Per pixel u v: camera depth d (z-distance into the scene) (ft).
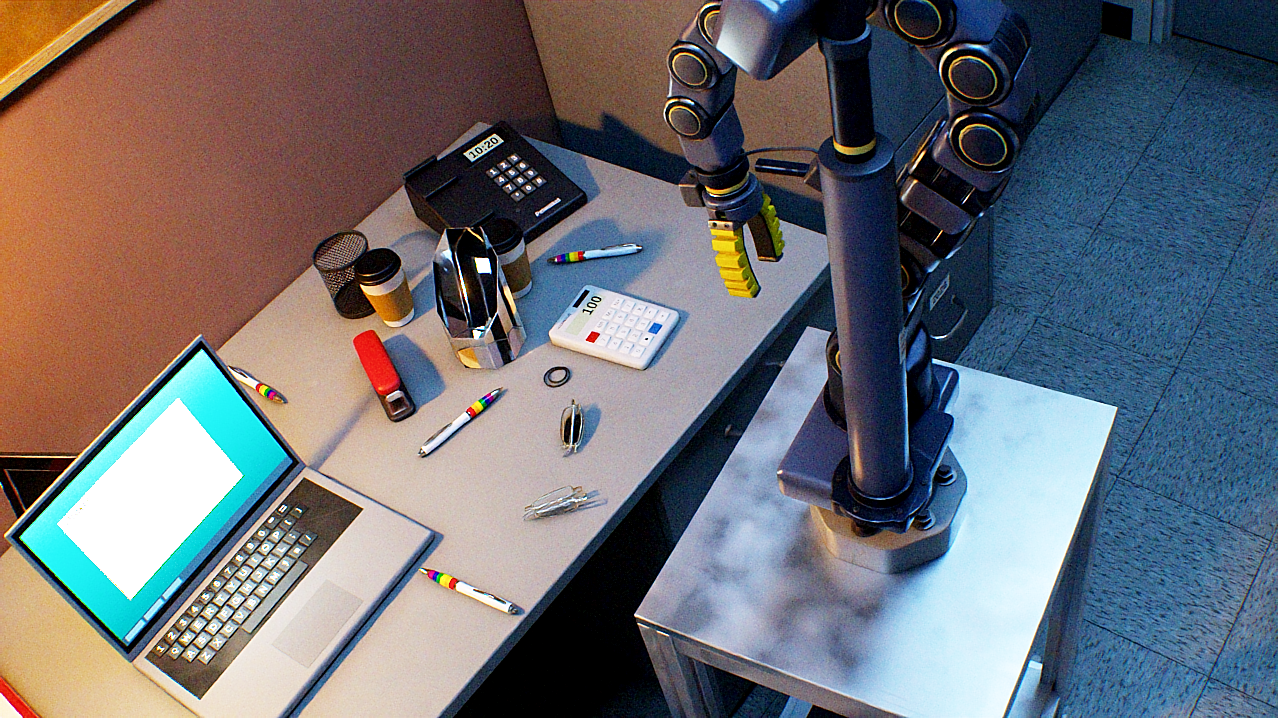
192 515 4.561
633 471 4.655
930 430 3.607
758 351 4.998
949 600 3.911
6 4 4.136
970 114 2.695
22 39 4.249
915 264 3.131
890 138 5.908
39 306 4.788
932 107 6.186
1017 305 8.088
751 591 4.087
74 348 5.002
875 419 3.189
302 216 5.794
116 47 4.649
